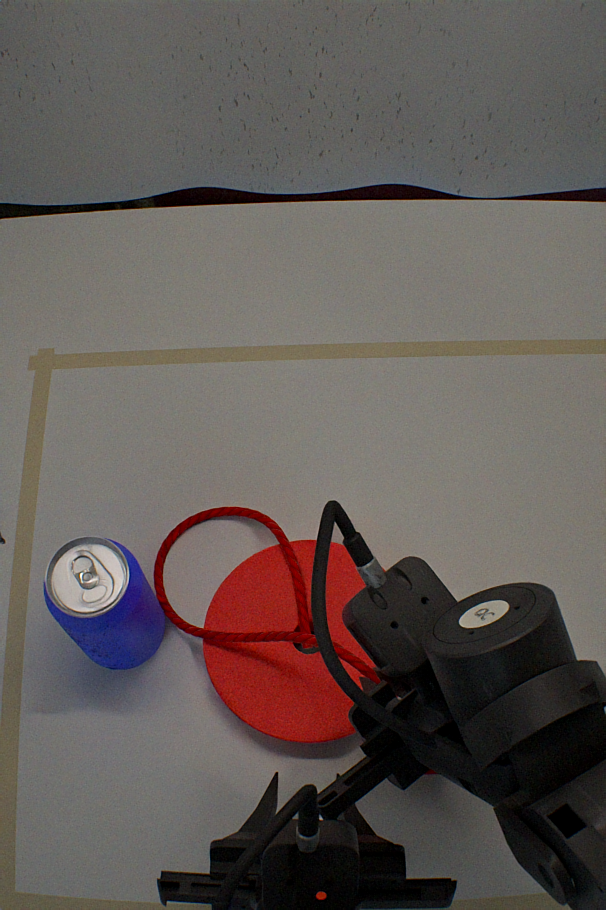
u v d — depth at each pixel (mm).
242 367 800
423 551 724
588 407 778
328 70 749
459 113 789
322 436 769
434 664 408
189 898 512
